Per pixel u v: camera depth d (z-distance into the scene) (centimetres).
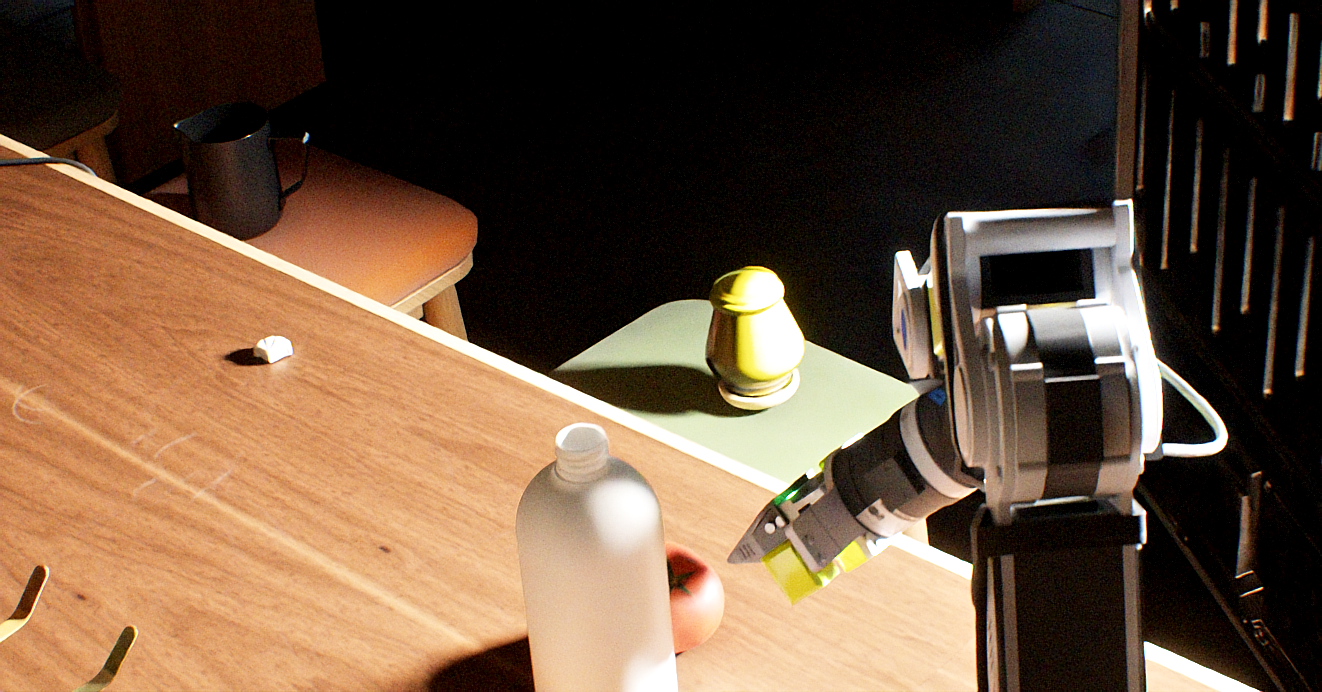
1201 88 262.5
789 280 357.4
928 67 411.9
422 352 169.4
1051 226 102.7
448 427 161.6
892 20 427.9
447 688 139.6
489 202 382.2
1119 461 98.8
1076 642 102.6
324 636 144.2
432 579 148.1
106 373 169.7
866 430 205.9
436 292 240.4
